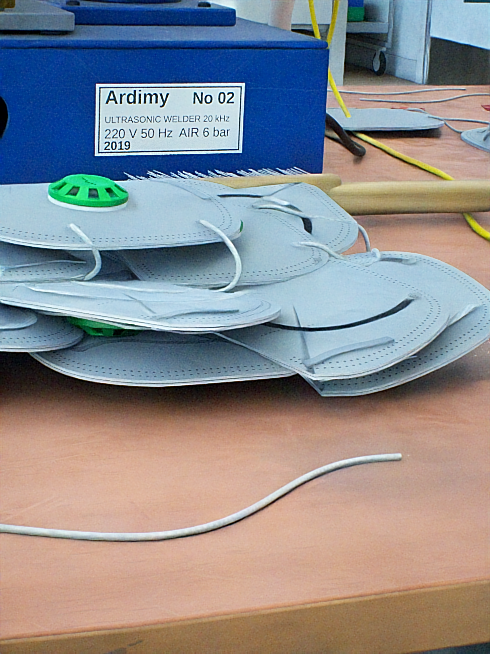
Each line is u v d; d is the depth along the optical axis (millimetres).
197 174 1157
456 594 542
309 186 953
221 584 530
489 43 7286
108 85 1114
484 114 1628
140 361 697
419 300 762
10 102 1092
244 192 936
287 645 523
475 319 763
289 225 875
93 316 675
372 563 552
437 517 594
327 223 894
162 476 622
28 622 498
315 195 938
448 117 1596
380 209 1083
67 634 494
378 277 796
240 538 567
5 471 619
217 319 670
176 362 699
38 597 515
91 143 1121
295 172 1185
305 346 715
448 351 739
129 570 538
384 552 561
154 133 1136
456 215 1131
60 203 789
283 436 672
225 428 678
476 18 7379
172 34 1162
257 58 1149
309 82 1169
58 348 696
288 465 639
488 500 613
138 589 524
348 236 884
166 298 706
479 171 1307
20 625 495
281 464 640
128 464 633
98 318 674
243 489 612
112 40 1108
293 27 4114
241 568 543
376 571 546
